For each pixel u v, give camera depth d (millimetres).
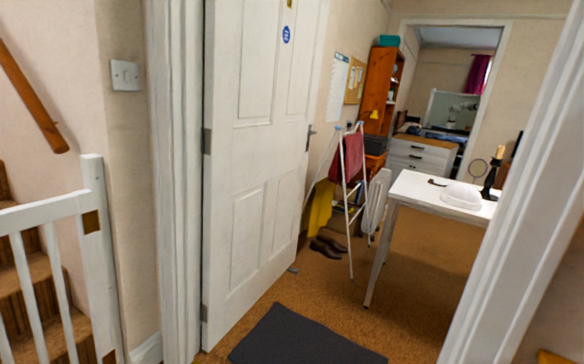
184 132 934
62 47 844
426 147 3563
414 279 2082
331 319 1624
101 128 845
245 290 1513
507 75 3270
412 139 3726
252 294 1603
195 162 1017
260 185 1402
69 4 779
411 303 1831
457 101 5525
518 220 506
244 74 1075
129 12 812
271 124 1346
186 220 1036
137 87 878
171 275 1071
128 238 991
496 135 3451
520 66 3197
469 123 5513
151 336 1203
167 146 910
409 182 1703
